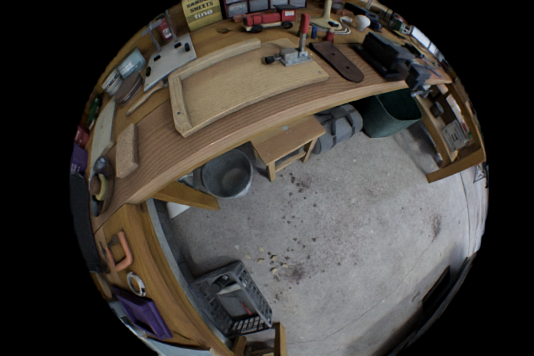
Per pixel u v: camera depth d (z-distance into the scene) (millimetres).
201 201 862
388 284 1037
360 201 1172
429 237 1102
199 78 293
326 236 1127
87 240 176
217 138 281
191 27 359
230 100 278
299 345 933
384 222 1141
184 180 1094
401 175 1213
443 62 354
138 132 288
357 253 1100
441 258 1045
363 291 1036
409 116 1020
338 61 314
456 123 674
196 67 283
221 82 288
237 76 291
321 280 1065
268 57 278
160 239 917
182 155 275
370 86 315
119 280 217
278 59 301
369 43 292
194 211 1153
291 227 1139
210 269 1074
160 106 300
